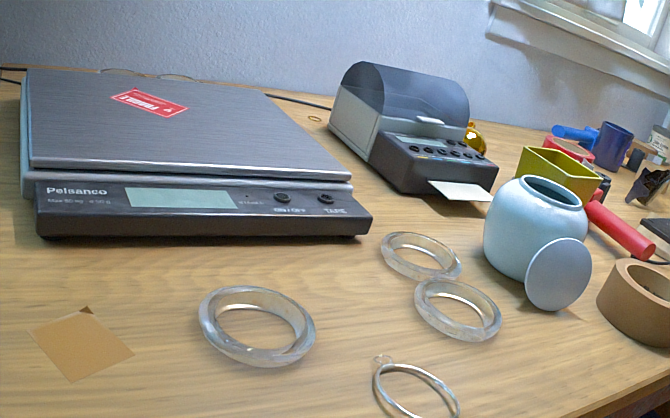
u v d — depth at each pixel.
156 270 0.420
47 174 0.429
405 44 1.076
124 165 0.463
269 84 0.987
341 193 0.574
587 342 0.506
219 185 0.513
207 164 0.504
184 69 0.898
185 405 0.312
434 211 0.685
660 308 0.515
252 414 0.322
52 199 0.404
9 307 0.330
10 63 0.735
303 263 0.493
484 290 0.542
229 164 0.517
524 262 0.553
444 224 0.658
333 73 1.036
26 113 0.518
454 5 1.080
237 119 0.635
